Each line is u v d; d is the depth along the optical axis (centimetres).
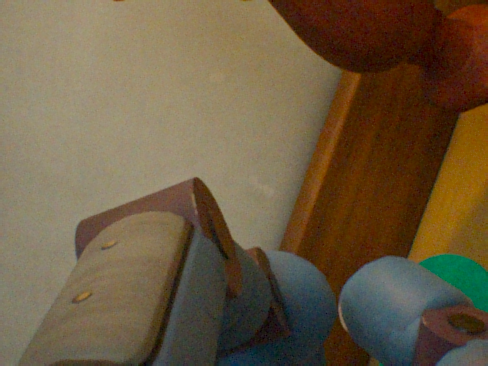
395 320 17.0
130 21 38.0
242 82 41.2
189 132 40.3
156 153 39.7
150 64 38.8
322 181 42.5
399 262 18.0
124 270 9.7
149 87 38.9
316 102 43.4
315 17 31.4
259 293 14.1
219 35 40.2
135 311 8.8
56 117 37.1
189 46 39.5
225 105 41.0
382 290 17.5
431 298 16.9
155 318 8.8
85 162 38.1
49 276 38.3
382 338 17.2
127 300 9.0
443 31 34.2
